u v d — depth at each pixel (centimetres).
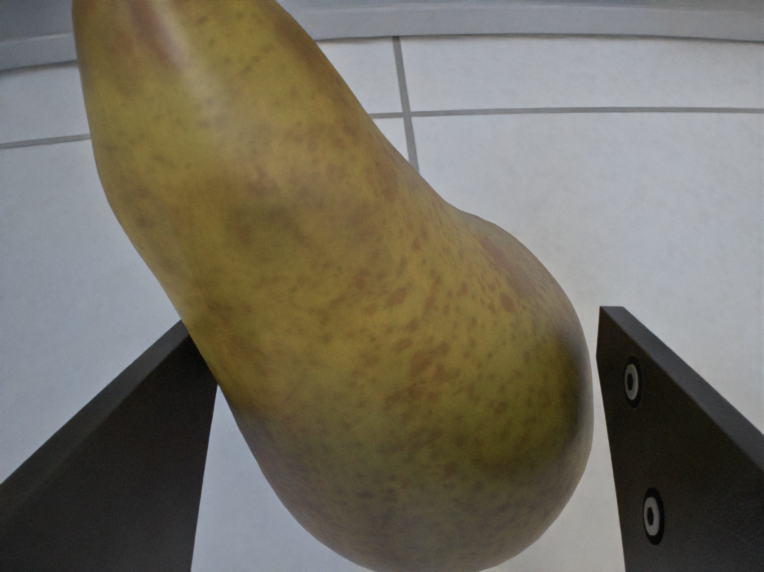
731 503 6.4
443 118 25.3
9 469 17.5
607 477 17.9
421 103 25.8
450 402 9.2
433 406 9.1
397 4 25.7
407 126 25.0
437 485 9.6
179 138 6.8
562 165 24.1
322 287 7.9
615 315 11.0
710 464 6.9
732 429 6.7
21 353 19.6
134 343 19.9
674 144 24.9
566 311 11.9
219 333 8.3
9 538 5.1
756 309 20.9
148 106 6.7
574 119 25.5
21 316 20.3
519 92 26.3
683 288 21.3
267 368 8.5
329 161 7.5
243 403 9.4
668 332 20.4
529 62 27.3
